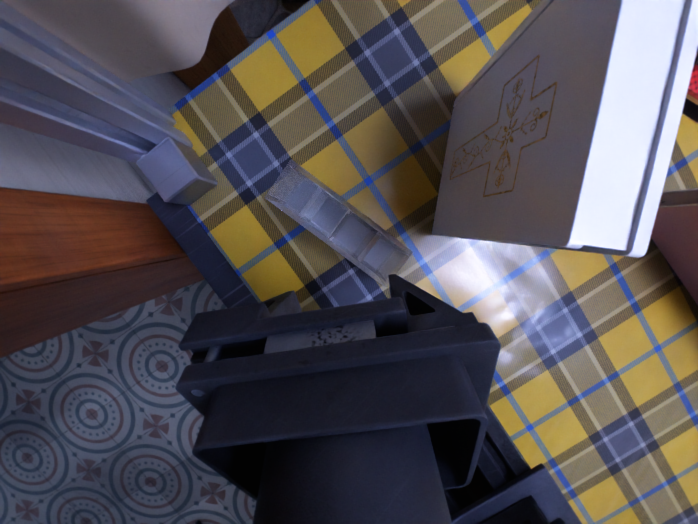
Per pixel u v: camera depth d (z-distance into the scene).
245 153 0.249
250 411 0.080
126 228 0.224
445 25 0.236
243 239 0.259
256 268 0.263
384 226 0.258
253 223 0.258
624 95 0.095
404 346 0.084
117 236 0.210
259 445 0.113
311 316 0.101
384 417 0.072
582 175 0.098
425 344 0.083
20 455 1.174
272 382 0.086
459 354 0.083
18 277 0.135
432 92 0.243
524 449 0.288
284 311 0.136
